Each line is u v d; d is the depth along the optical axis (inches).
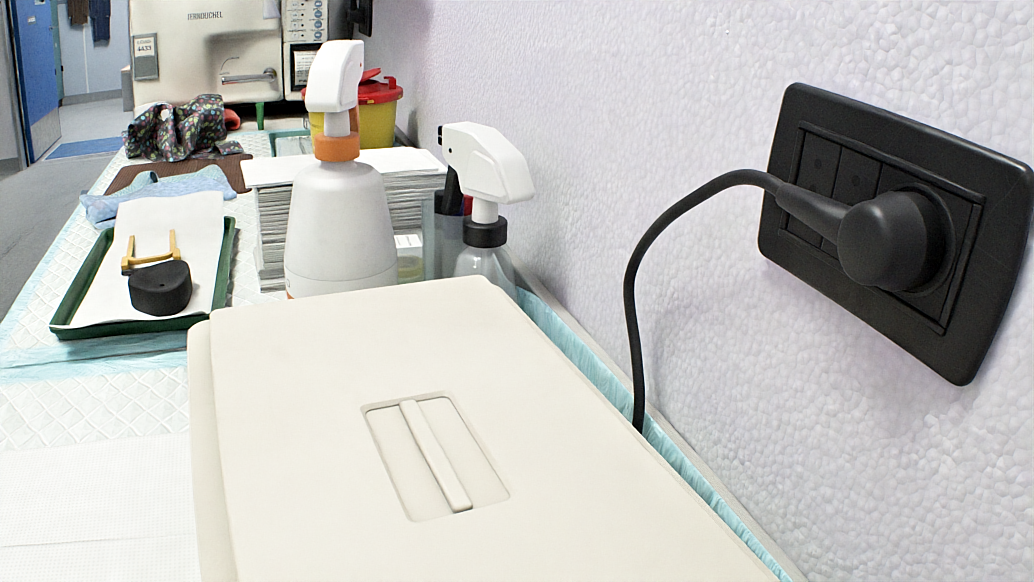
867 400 10.28
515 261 24.59
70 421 18.08
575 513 10.55
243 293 26.68
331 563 9.23
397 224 28.23
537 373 14.28
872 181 9.36
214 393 13.70
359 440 11.87
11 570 12.56
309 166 20.65
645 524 10.36
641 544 9.96
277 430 11.92
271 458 11.20
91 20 253.21
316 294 20.46
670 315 16.00
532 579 9.25
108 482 15.94
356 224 19.99
